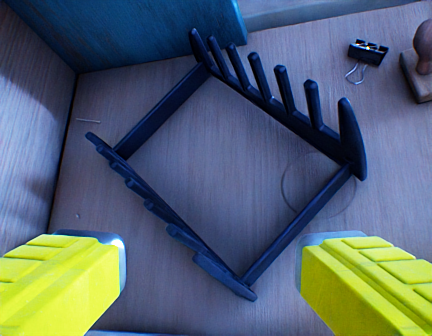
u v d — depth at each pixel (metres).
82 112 0.492
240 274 0.360
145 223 0.408
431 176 0.346
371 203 0.352
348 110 0.272
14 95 0.414
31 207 0.423
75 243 0.096
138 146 0.443
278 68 0.303
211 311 0.355
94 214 0.430
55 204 0.450
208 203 0.397
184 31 0.442
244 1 0.487
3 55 0.405
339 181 0.350
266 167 0.394
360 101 0.392
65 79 0.497
